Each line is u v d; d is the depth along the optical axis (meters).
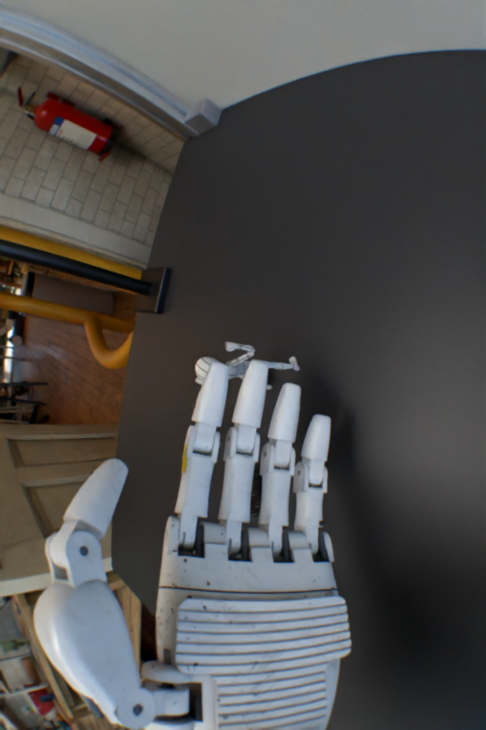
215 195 0.334
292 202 0.262
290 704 0.056
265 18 0.181
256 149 0.300
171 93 0.323
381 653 0.154
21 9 0.108
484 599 0.120
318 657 0.073
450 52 0.149
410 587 0.158
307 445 0.147
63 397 2.587
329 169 0.239
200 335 0.319
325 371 0.227
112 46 0.219
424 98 0.177
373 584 0.176
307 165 0.254
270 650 0.072
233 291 0.296
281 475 0.135
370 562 0.182
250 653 0.070
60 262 0.271
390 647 0.151
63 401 2.580
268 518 0.123
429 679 0.119
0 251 0.218
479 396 0.155
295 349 0.246
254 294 0.279
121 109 0.900
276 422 0.145
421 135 0.183
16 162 0.825
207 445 0.131
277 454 0.140
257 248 0.283
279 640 0.076
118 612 0.058
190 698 0.057
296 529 0.133
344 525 0.200
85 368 2.260
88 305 1.869
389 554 0.174
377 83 0.206
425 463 0.172
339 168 0.232
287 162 0.270
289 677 0.065
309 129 0.256
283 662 0.069
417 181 0.187
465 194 0.163
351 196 0.224
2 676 0.617
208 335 0.311
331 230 0.234
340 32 0.181
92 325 1.352
